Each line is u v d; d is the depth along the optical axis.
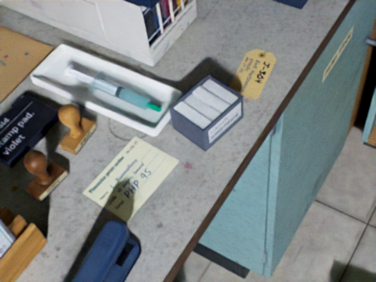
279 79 0.755
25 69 0.803
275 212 1.047
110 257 0.565
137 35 0.744
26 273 0.617
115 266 0.605
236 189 1.058
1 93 0.779
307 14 0.826
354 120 1.642
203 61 0.787
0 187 0.689
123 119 0.721
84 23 0.794
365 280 1.379
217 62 0.784
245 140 0.700
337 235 1.456
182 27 0.810
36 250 0.624
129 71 0.766
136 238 0.632
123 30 0.753
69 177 0.689
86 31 0.807
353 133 1.643
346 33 0.960
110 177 0.682
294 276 1.400
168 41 0.791
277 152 0.887
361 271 1.393
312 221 1.485
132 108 0.743
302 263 1.418
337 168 1.577
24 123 0.728
